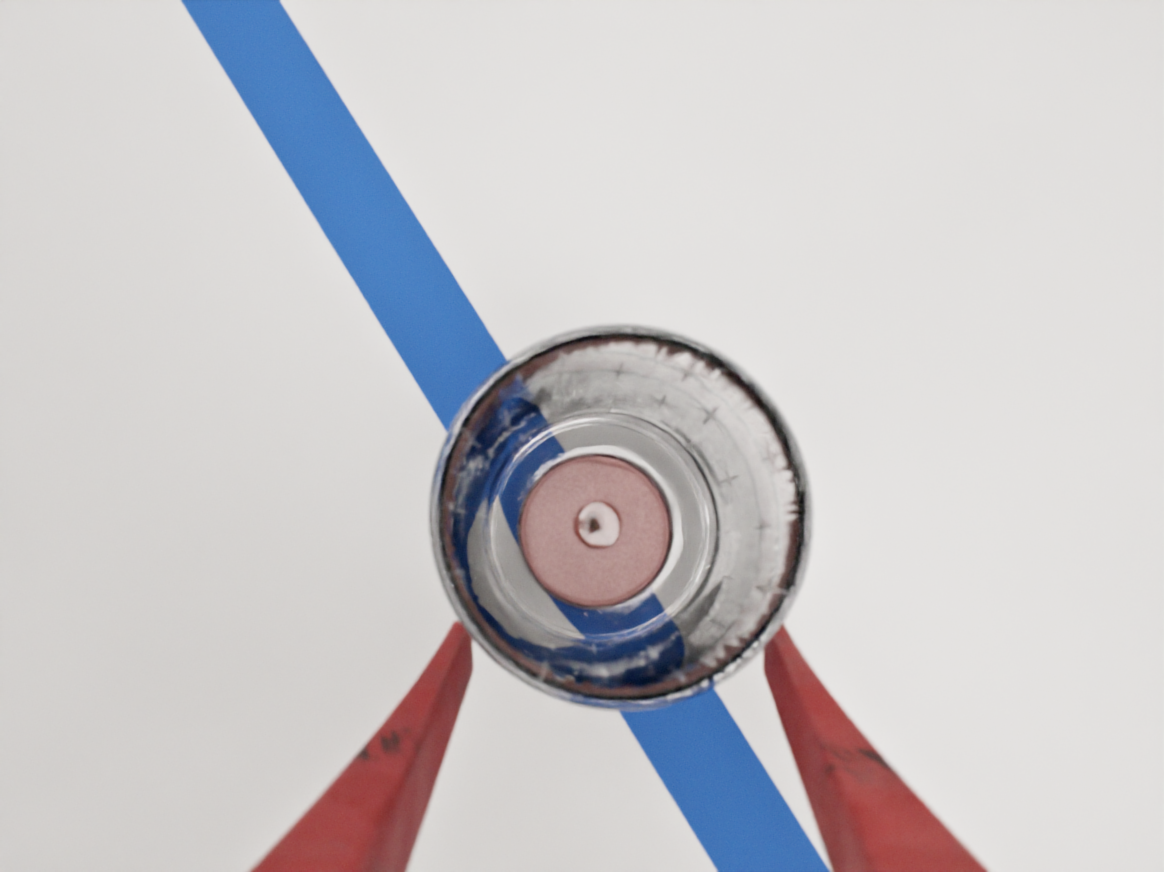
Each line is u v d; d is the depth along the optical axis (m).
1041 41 0.267
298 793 0.223
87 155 0.247
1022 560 0.242
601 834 0.225
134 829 0.220
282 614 0.230
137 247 0.243
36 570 0.228
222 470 0.235
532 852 0.223
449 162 0.252
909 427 0.246
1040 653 0.238
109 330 0.239
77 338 0.239
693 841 0.226
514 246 0.249
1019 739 0.234
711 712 0.231
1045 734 0.234
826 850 0.126
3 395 0.235
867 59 0.263
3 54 0.250
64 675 0.225
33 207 0.244
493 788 0.225
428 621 0.231
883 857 0.105
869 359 0.248
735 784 0.228
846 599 0.237
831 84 0.261
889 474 0.244
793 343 0.248
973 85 0.264
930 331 0.251
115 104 0.250
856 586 0.238
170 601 0.229
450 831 0.223
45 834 0.219
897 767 0.231
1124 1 0.271
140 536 0.231
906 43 0.265
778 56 0.262
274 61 0.254
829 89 0.261
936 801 0.230
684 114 0.258
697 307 0.248
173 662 0.227
